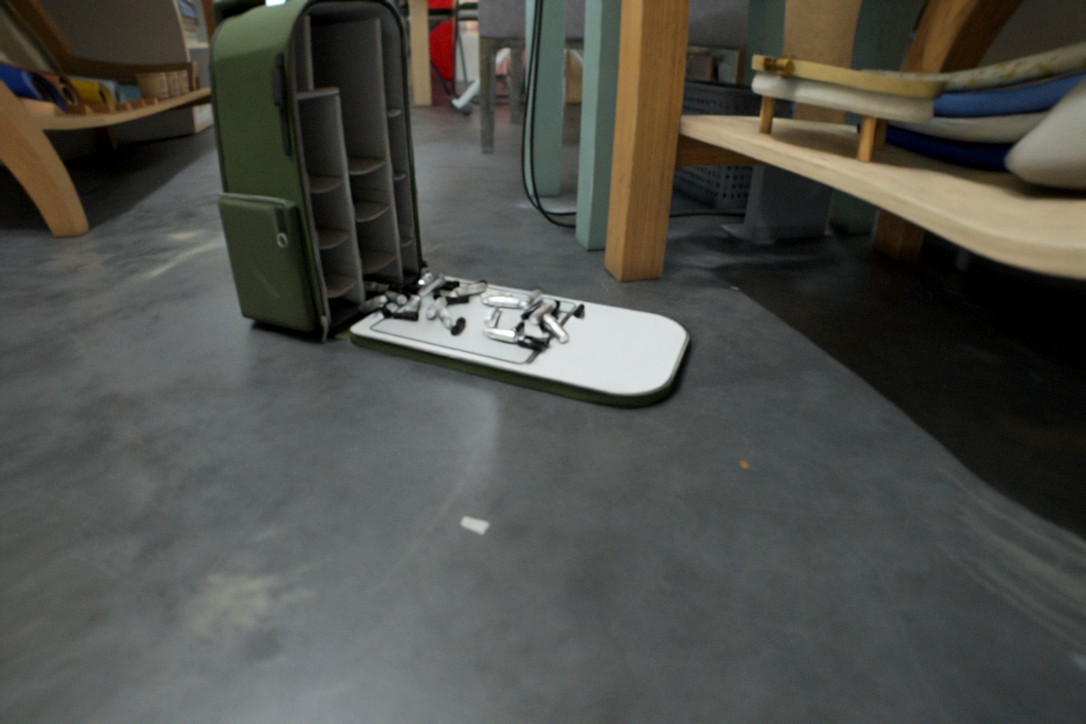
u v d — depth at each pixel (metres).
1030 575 0.322
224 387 0.508
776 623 0.300
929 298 0.717
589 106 0.773
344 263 0.617
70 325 0.622
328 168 0.568
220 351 0.567
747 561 0.342
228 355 0.560
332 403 0.488
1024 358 0.570
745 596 0.318
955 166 0.527
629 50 0.629
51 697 0.259
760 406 0.490
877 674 0.264
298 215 0.529
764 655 0.282
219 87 0.500
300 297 0.556
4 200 1.198
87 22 1.952
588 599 0.319
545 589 0.324
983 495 0.379
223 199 0.540
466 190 1.186
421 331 0.577
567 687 0.271
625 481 0.405
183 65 1.851
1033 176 0.368
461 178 1.288
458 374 0.533
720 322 0.637
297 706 0.252
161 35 2.000
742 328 0.624
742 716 0.251
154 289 0.716
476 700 0.264
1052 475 0.402
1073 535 0.353
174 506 0.371
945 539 0.343
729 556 0.345
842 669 0.268
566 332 0.555
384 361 0.553
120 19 1.959
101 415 0.460
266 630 0.292
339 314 0.621
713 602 0.316
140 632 0.280
